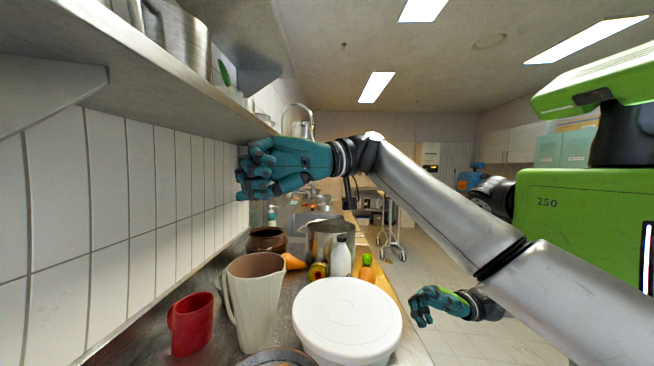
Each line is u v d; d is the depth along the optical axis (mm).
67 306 392
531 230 513
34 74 220
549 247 202
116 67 221
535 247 200
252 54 855
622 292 177
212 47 791
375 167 331
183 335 492
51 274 368
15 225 330
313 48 2323
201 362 483
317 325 478
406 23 1920
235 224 1011
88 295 419
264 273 580
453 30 2024
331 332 460
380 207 4789
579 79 435
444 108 4486
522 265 195
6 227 324
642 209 377
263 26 686
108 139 434
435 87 3355
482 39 2188
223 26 698
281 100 1943
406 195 279
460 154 4851
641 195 377
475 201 670
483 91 3536
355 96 3815
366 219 4651
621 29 2146
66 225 379
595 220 418
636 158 411
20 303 343
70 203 382
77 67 219
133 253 494
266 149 301
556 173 471
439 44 2232
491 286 210
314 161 304
